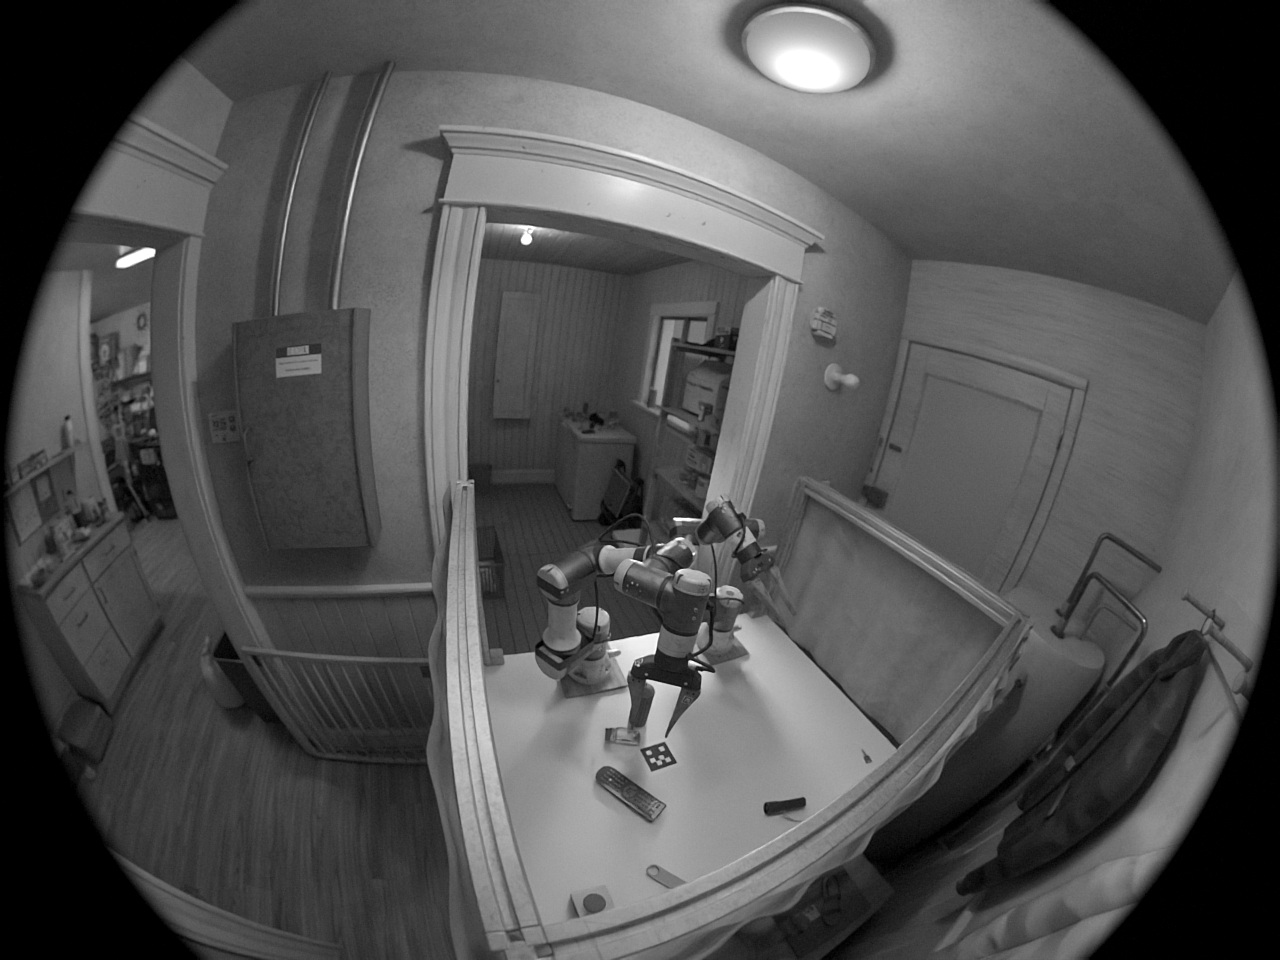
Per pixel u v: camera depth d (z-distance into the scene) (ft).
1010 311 3.028
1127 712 0.611
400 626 3.491
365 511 2.576
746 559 2.796
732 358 7.659
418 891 2.280
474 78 1.607
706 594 1.905
